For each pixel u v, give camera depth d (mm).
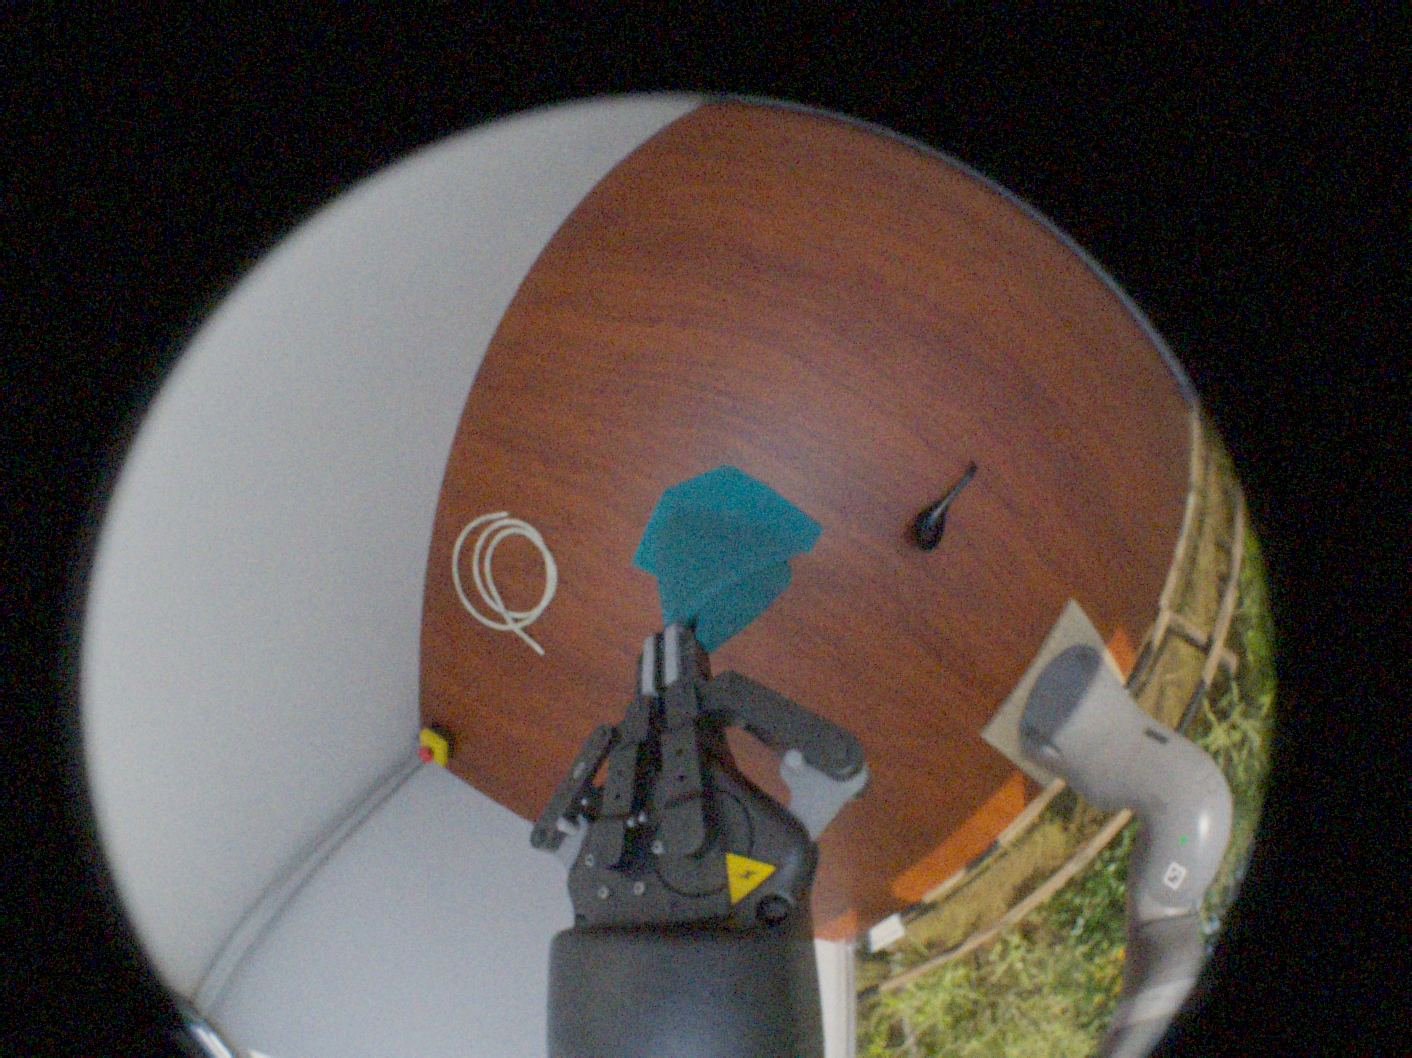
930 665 455
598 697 599
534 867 723
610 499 454
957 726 482
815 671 501
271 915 274
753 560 295
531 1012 456
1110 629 323
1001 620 395
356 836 545
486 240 173
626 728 138
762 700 111
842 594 446
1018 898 1678
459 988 430
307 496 250
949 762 512
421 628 626
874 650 467
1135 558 248
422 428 370
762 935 64
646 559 479
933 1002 1065
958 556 380
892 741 520
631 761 119
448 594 576
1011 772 489
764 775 599
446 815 714
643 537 467
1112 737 237
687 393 369
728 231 221
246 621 228
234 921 187
